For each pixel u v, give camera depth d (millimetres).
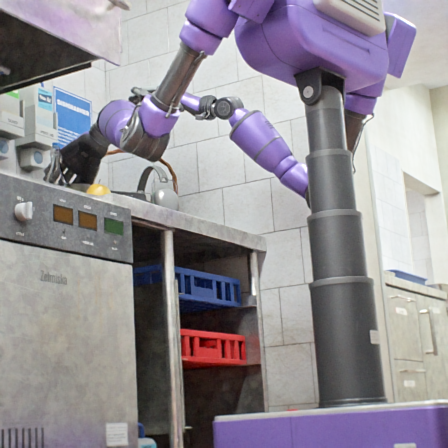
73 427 2283
